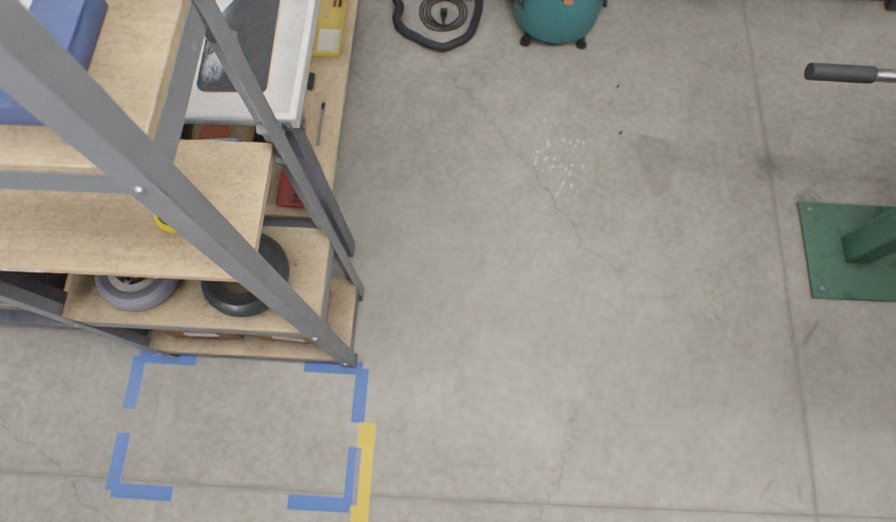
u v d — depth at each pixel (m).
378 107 2.059
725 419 1.712
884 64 2.139
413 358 1.767
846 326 1.807
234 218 0.924
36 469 1.652
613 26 2.184
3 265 0.895
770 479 1.657
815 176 1.981
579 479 1.656
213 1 0.659
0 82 0.398
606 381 1.748
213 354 1.667
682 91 2.090
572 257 1.878
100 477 1.645
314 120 1.778
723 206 1.941
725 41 2.166
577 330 1.799
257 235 0.916
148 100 0.553
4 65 0.379
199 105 1.015
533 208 1.933
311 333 1.249
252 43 1.056
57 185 0.572
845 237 1.868
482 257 1.876
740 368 1.762
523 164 1.987
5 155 0.533
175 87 0.591
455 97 2.074
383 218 1.918
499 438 1.692
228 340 1.661
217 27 0.673
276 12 1.080
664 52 2.147
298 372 1.751
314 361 1.690
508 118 2.047
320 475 1.655
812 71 1.029
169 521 1.610
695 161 1.996
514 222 1.916
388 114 2.049
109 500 1.626
